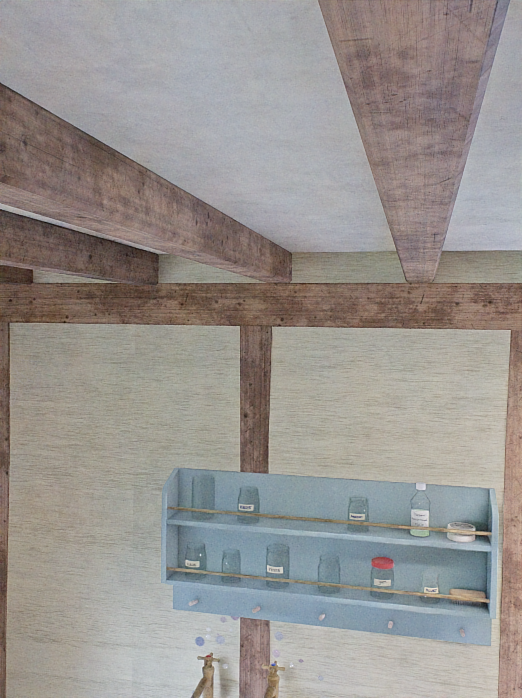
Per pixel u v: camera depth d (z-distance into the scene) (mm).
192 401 2087
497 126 733
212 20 488
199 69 582
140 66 577
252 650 2055
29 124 657
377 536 1859
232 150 849
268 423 2026
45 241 1463
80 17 487
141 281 1974
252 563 2040
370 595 1905
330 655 2009
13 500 2237
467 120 419
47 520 2211
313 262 1991
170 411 2104
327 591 1929
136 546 2142
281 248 1844
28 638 2238
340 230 1536
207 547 2071
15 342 2221
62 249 1533
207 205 1204
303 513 2000
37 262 1435
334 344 1983
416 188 625
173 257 2089
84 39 524
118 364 2140
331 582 1987
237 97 652
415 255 1198
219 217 1277
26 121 652
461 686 1925
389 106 395
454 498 1901
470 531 1801
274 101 662
